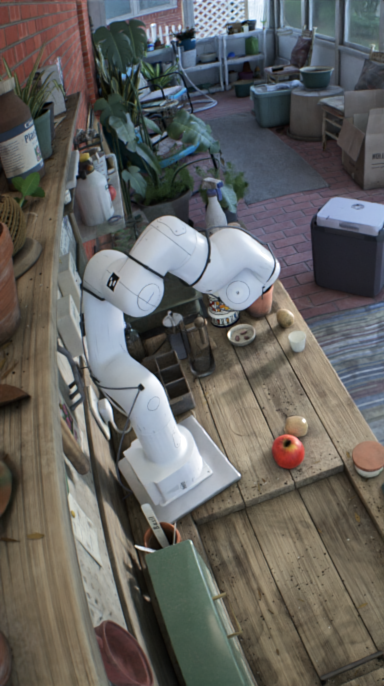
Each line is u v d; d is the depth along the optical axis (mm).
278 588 942
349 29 4048
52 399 343
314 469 1068
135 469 949
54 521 280
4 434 319
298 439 1113
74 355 938
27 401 338
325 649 873
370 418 2268
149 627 786
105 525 795
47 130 633
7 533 272
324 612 916
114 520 854
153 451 920
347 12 3905
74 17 2324
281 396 1184
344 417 1152
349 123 3389
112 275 690
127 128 2166
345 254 2588
